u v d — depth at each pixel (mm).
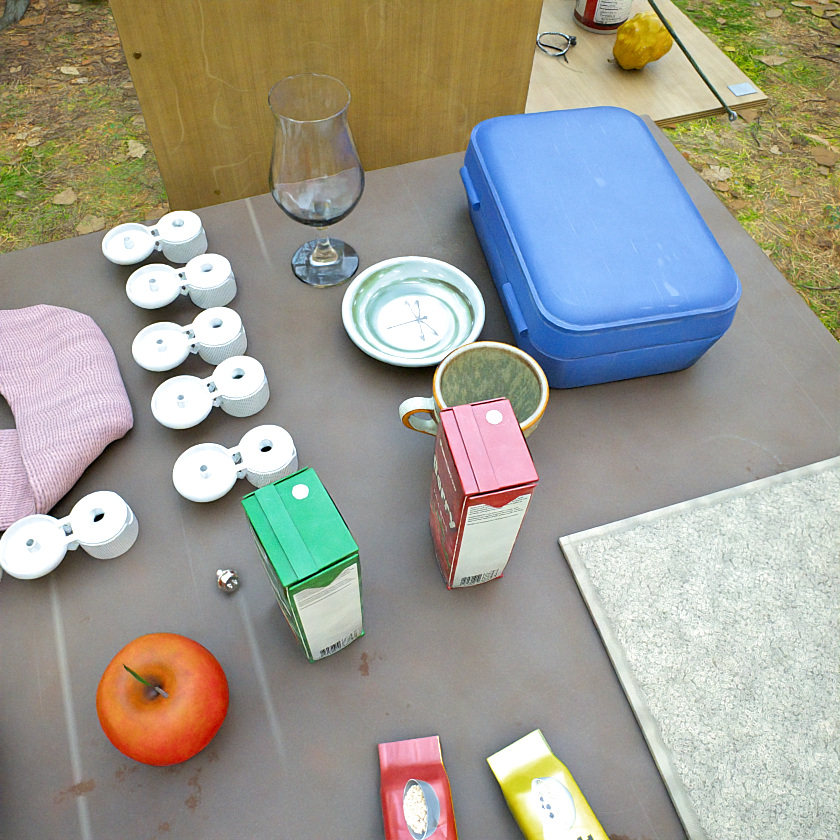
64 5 2314
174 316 526
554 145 521
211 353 491
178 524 441
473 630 411
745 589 422
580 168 509
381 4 667
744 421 490
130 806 359
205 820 357
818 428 488
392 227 579
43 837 350
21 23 2255
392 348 503
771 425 489
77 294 535
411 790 348
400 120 777
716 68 968
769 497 455
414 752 367
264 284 544
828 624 412
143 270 520
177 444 470
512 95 800
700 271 459
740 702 388
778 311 543
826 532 443
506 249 488
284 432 451
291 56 679
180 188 752
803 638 408
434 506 399
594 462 470
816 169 1967
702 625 411
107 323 521
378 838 355
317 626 351
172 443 470
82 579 421
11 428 473
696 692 391
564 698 392
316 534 311
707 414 492
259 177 775
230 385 468
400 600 419
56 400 464
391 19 682
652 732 380
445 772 359
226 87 681
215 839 353
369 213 587
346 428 479
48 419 450
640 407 494
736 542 438
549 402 494
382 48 703
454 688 394
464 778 370
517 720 386
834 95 2152
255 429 452
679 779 368
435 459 372
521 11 721
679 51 987
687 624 411
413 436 477
